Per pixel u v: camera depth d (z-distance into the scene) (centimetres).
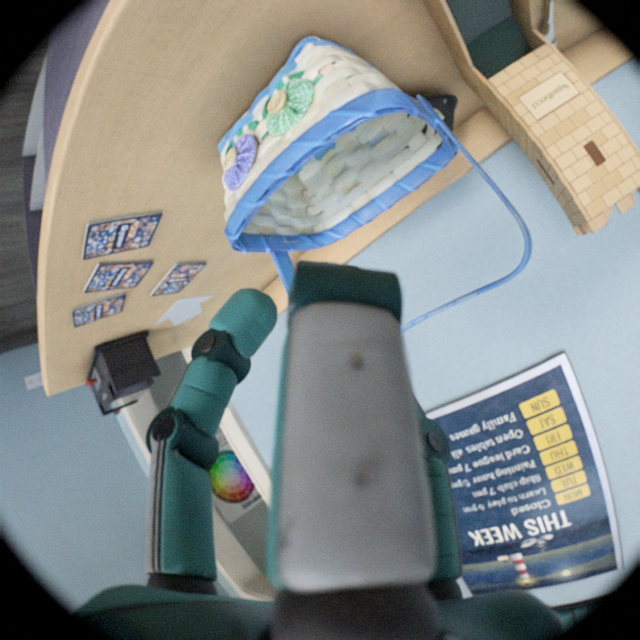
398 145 30.4
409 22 23.5
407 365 5.0
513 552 59.4
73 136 18.0
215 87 22.5
